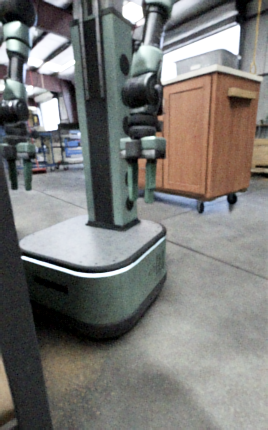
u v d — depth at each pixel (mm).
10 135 778
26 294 281
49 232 874
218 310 829
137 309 716
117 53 710
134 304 699
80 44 741
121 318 673
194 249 1296
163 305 865
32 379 311
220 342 699
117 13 685
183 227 1628
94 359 660
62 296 684
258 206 2059
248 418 508
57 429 502
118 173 805
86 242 773
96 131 802
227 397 550
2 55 13006
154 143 535
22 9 732
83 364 646
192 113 1664
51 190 3136
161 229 862
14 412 352
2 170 238
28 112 801
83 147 847
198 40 9238
